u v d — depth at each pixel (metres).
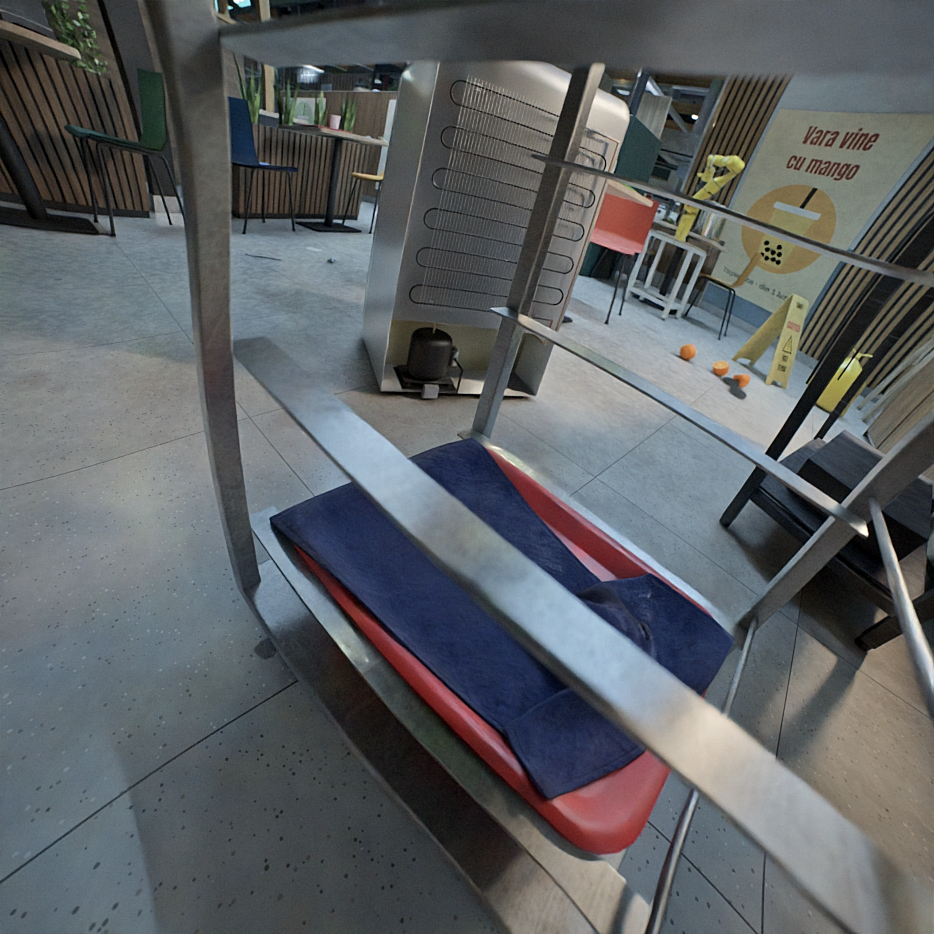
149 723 0.400
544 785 0.260
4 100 1.795
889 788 0.537
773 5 0.062
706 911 0.382
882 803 0.517
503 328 0.546
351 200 3.479
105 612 0.479
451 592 0.406
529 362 1.318
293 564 0.376
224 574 0.588
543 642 0.160
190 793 0.363
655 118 3.280
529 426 1.169
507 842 0.296
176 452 0.758
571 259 1.018
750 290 4.197
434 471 0.527
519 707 0.326
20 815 0.326
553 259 1.016
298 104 5.654
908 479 0.293
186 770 0.377
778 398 2.309
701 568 0.865
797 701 0.627
